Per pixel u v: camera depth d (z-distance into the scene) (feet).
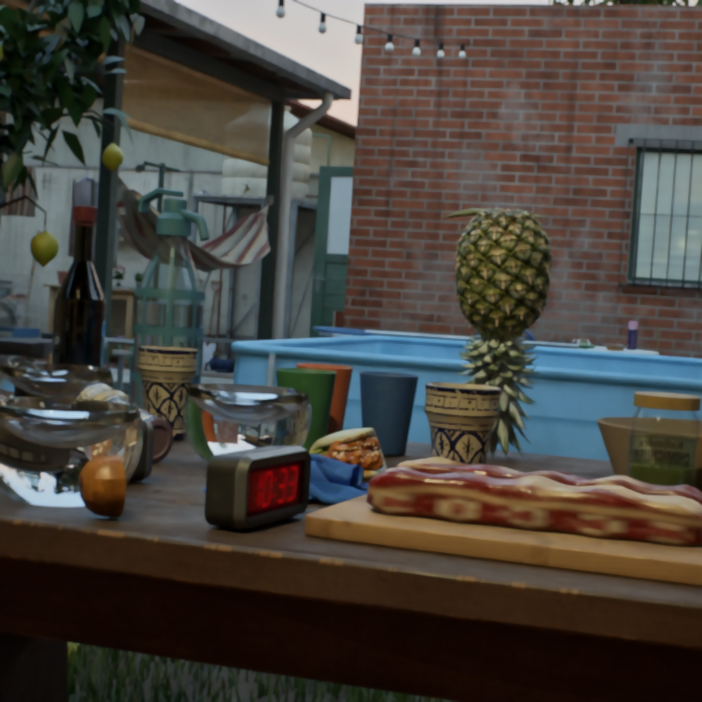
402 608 3.586
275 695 10.883
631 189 32.598
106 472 3.955
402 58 34.052
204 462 5.391
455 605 3.544
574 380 16.093
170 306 6.160
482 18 33.428
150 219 27.004
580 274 33.042
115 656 11.365
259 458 3.957
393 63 34.124
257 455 3.974
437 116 33.867
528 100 33.202
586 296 33.026
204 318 49.596
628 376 15.850
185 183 49.566
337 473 4.753
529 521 3.916
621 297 32.787
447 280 33.991
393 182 34.268
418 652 3.816
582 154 32.891
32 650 8.204
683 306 32.378
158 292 6.157
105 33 10.365
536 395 16.222
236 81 30.237
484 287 5.827
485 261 5.812
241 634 3.966
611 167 32.708
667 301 32.480
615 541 3.843
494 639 3.752
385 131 34.265
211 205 49.315
